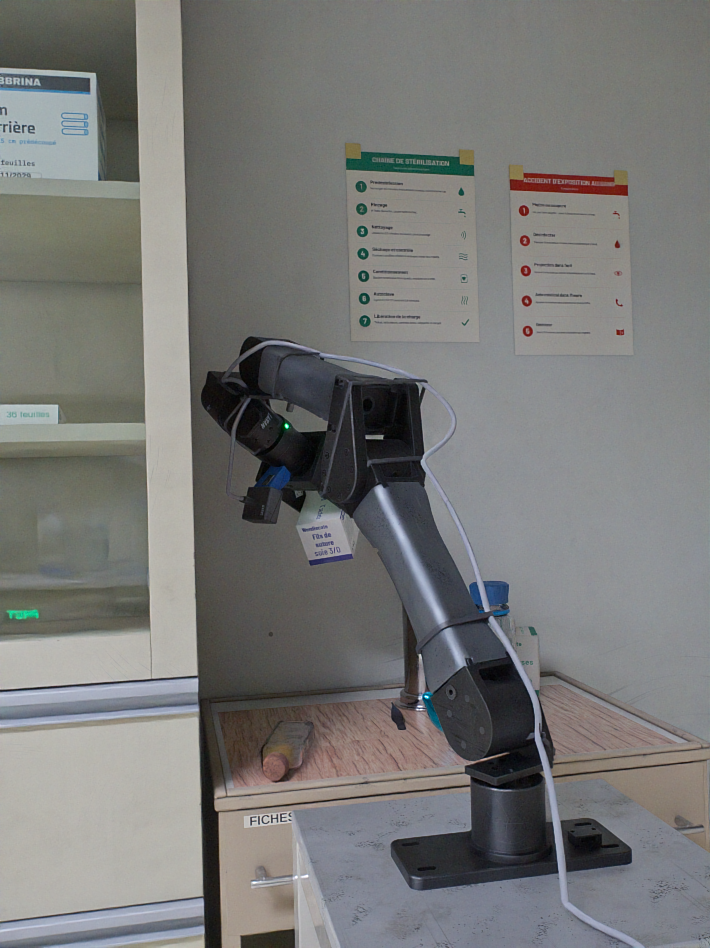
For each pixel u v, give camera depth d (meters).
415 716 1.166
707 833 1.003
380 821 0.804
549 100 1.427
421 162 1.375
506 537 1.393
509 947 0.580
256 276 1.318
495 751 0.707
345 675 1.333
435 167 1.380
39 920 0.836
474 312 1.388
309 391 0.914
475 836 0.710
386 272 1.359
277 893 0.897
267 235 1.323
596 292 1.434
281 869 0.898
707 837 1.003
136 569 1.261
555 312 1.418
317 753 1.016
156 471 0.869
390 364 1.359
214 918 1.047
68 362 1.248
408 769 0.950
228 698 1.278
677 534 1.458
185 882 0.865
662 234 1.465
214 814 0.977
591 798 0.847
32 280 1.230
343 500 0.836
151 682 0.862
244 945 1.275
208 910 1.248
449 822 0.797
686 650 1.456
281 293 1.325
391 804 0.846
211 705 1.257
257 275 1.318
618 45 1.455
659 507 1.452
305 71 1.341
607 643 1.426
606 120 1.447
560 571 1.412
